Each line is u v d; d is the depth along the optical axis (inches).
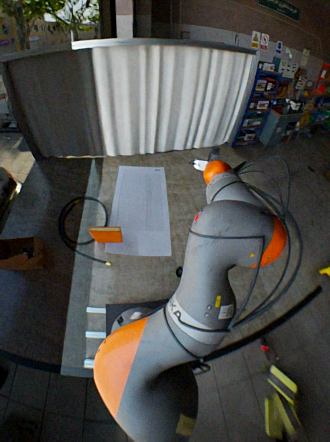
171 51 34.28
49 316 10.94
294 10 53.37
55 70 34.86
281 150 84.40
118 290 16.69
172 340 3.52
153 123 44.28
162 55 34.78
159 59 35.03
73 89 38.09
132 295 15.78
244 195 11.40
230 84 39.18
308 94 85.48
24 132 41.30
